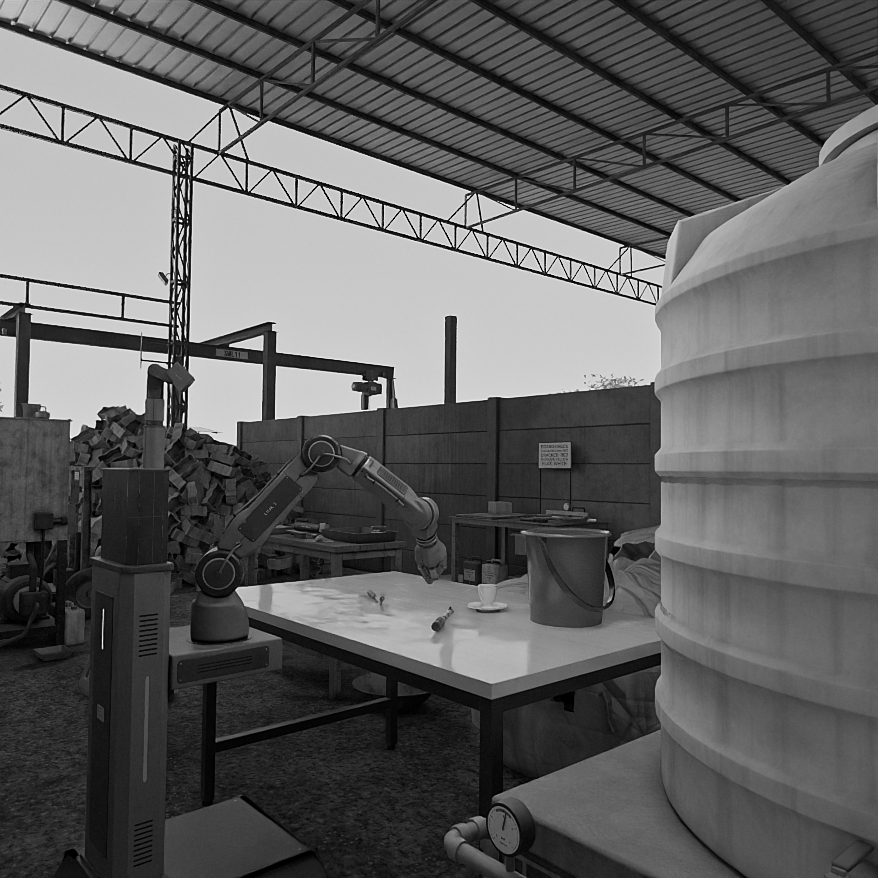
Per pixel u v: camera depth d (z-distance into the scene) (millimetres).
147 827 1649
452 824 2513
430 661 1734
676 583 1307
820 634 1002
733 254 1142
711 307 1197
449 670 1661
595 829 1254
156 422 1942
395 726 3185
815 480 1012
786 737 1040
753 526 1099
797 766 1025
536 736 2805
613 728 2627
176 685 1713
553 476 6578
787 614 1044
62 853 2300
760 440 1092
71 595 5720
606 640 1966
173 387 12079
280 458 10344
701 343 1224
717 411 1177
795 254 1036
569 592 2074
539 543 2127
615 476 6077
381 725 3475
